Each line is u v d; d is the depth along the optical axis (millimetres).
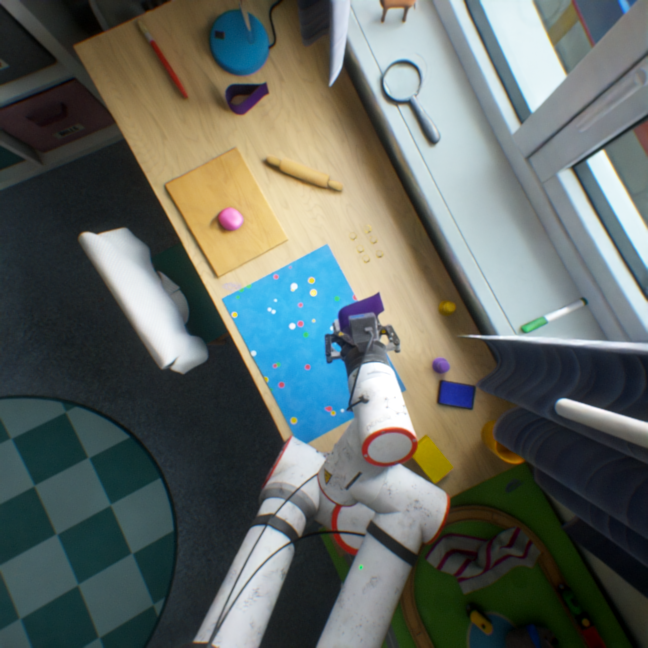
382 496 693
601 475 620
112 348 1866
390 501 693
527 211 1002
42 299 1872
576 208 887
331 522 916
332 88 1173
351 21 1015
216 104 1170
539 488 1378
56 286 1874
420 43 1014
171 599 1835
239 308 1150
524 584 1369
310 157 1167
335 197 1164
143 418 1857
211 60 1174
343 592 686
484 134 1008
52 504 1840
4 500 1840
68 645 1824
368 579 671
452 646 1363
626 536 678
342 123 1170
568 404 366
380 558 677
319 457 960
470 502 1376
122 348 1866
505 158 1006
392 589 670
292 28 1177
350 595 673
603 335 994
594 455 662
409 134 1008
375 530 696
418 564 1370
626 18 630
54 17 1501
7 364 1863
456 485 1140
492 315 995
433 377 1149
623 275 883
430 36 1014
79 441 1848
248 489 1849
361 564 686
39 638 1825
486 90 966
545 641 1301
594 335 994
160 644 1830
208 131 1168
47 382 1861
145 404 1859
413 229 1162
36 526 1837
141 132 1167
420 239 1161
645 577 758
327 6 912
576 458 682
